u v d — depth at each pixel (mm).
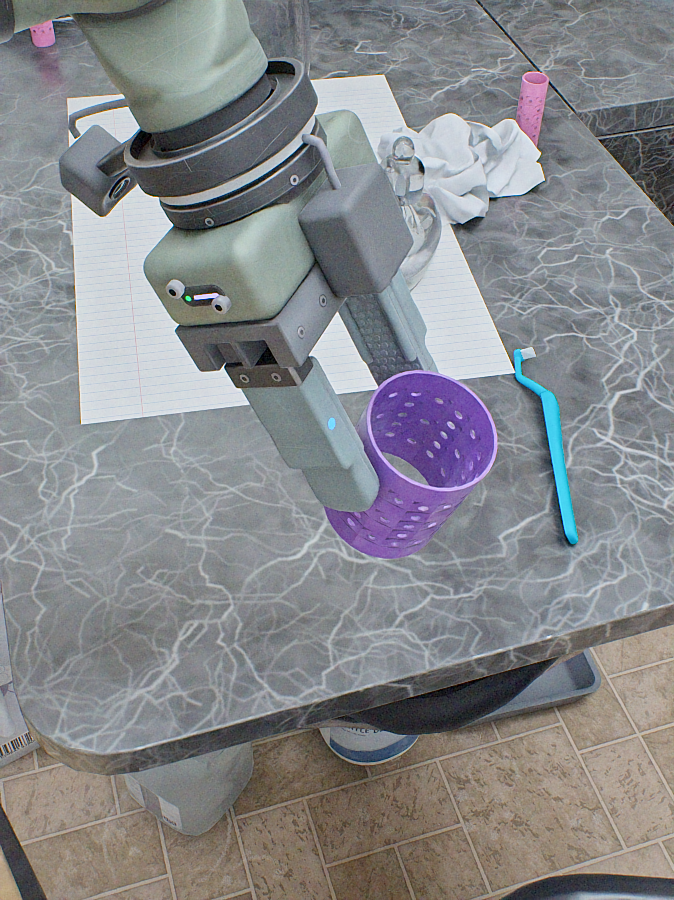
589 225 861
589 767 1558
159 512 650
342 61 1034
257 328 366
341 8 1110
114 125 945
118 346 750
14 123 944
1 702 1349
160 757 557
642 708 1625
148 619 598
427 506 437
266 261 353
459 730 1593
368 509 452
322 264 376
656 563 632
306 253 371
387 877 1443
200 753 568
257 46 352
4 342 750
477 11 1112
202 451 685
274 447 688
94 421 700
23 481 664
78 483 664
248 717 558
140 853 1458
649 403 724
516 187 890
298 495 662
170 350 748
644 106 1000
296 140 356
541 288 805
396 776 1542
